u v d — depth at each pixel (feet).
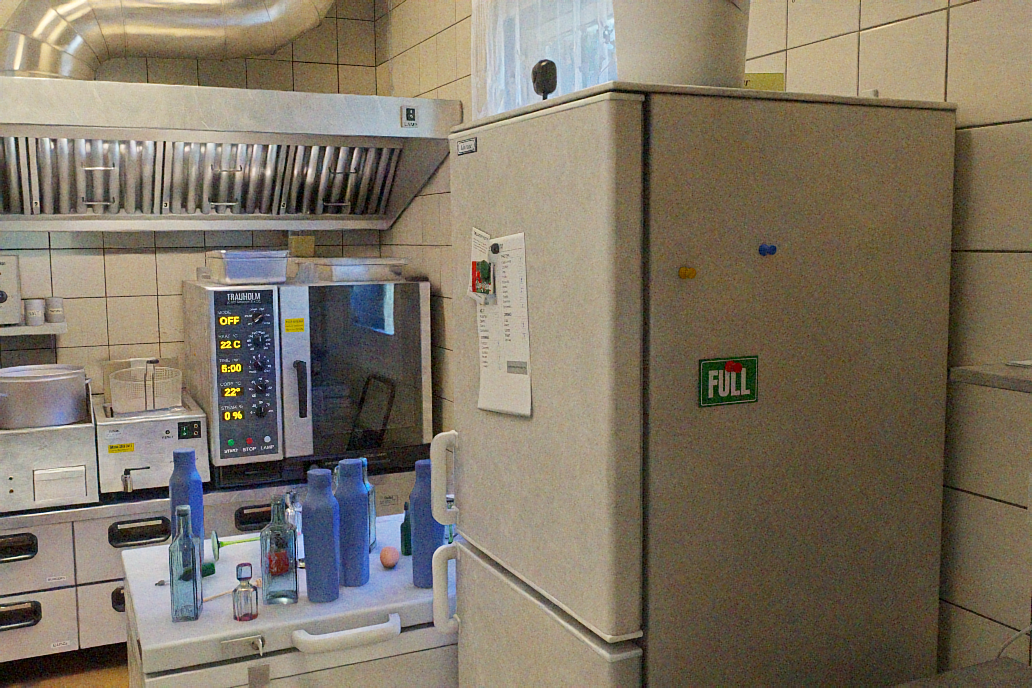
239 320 11.521
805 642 5.089
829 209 4.907
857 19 5.952
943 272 5.271
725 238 4.658
